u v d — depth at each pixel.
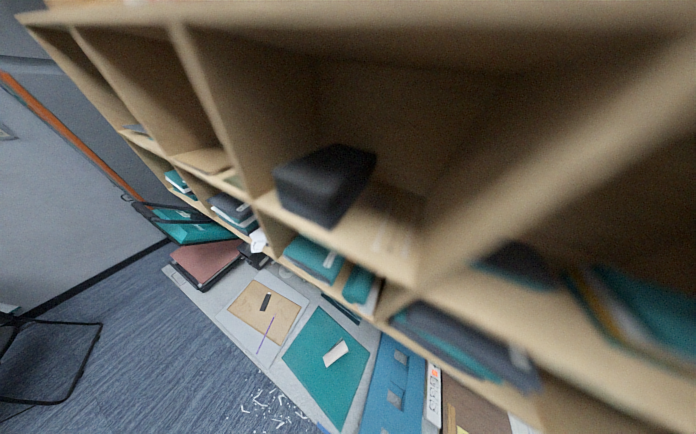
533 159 0.124
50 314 1.344
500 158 0.170
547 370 0.380
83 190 1.290
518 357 0.307
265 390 1.138
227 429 1.001
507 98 0.215
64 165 1.178
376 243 0.320
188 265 0.912
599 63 0.104
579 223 0.337
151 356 1.212
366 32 0.134
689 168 0.238
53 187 1.172
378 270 0.281
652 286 0.236
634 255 0.324
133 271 1.672
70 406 1.010
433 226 0.292
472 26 0.097
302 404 0.636
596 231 0.331
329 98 0.441
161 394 1.080
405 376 0.699
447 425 0.664
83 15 0.264
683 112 0.216
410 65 0.298
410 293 0.277
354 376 0.709
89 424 0.969
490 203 0.154
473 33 0.107
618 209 0.298
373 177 0.522
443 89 0.319
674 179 0.250
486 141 0.223
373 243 0.321
